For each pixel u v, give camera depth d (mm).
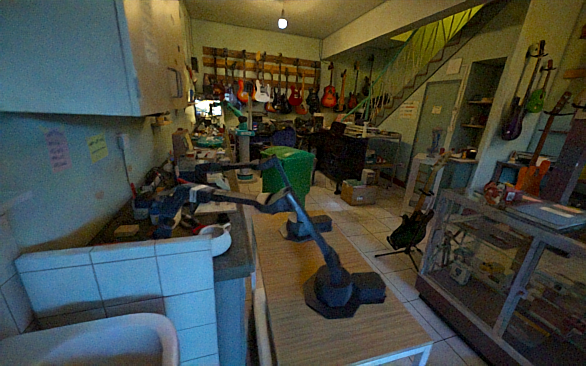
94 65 542
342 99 5653
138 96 585
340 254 1057
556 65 2872
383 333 695
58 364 503
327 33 4865
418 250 2338
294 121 5606
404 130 4230
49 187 702
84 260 608
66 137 787
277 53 5103
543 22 2592
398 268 2076
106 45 537
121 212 1114
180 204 735
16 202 448
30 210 630
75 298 633
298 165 2738
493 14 2770
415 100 3962
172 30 1064
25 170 619
